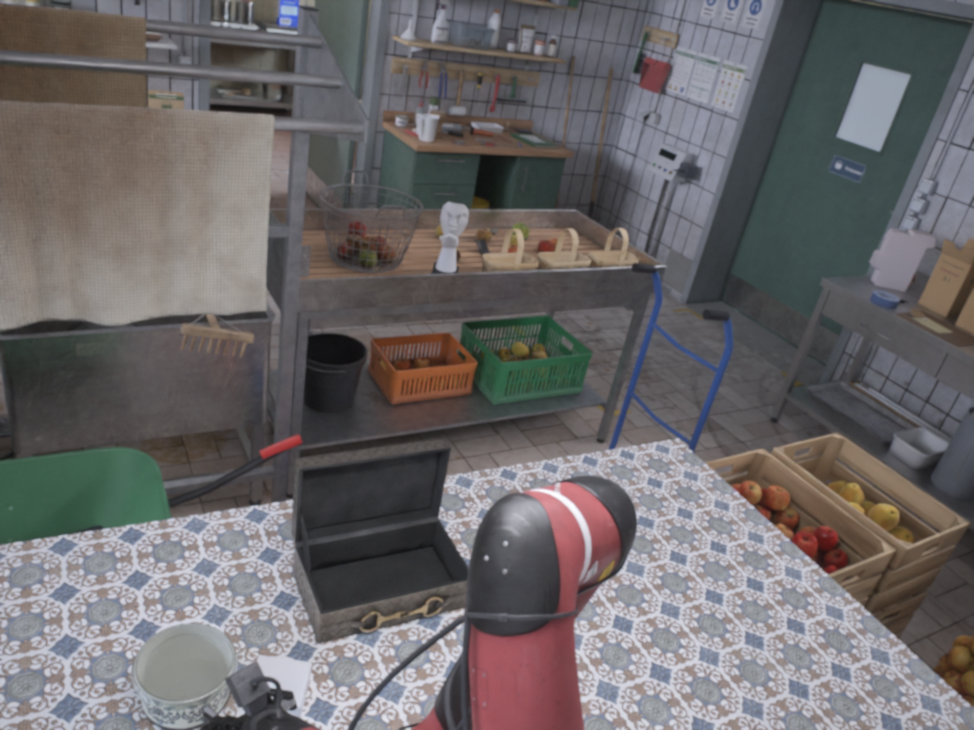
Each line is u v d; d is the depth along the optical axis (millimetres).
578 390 3587
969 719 1428
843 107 4595
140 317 1577
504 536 678
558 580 662
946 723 1411
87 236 1461
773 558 1763
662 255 5647
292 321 2250
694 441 2548
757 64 4721
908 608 2379
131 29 1589
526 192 5209
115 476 2140
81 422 2367
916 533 2405
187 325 2274
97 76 1603
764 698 1398
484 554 686
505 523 684
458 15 4936
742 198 5197
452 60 5074
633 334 3377
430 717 934
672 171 5250
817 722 1368
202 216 1539
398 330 4346
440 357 3614
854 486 2470
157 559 1450
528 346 3844
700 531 1807
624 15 5495
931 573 2322
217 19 7667
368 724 1221
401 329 4363
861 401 4080
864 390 4160
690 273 5397
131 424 2450
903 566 2176
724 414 4120
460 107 5184
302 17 1843
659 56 5480
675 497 1912
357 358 3205
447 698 753
